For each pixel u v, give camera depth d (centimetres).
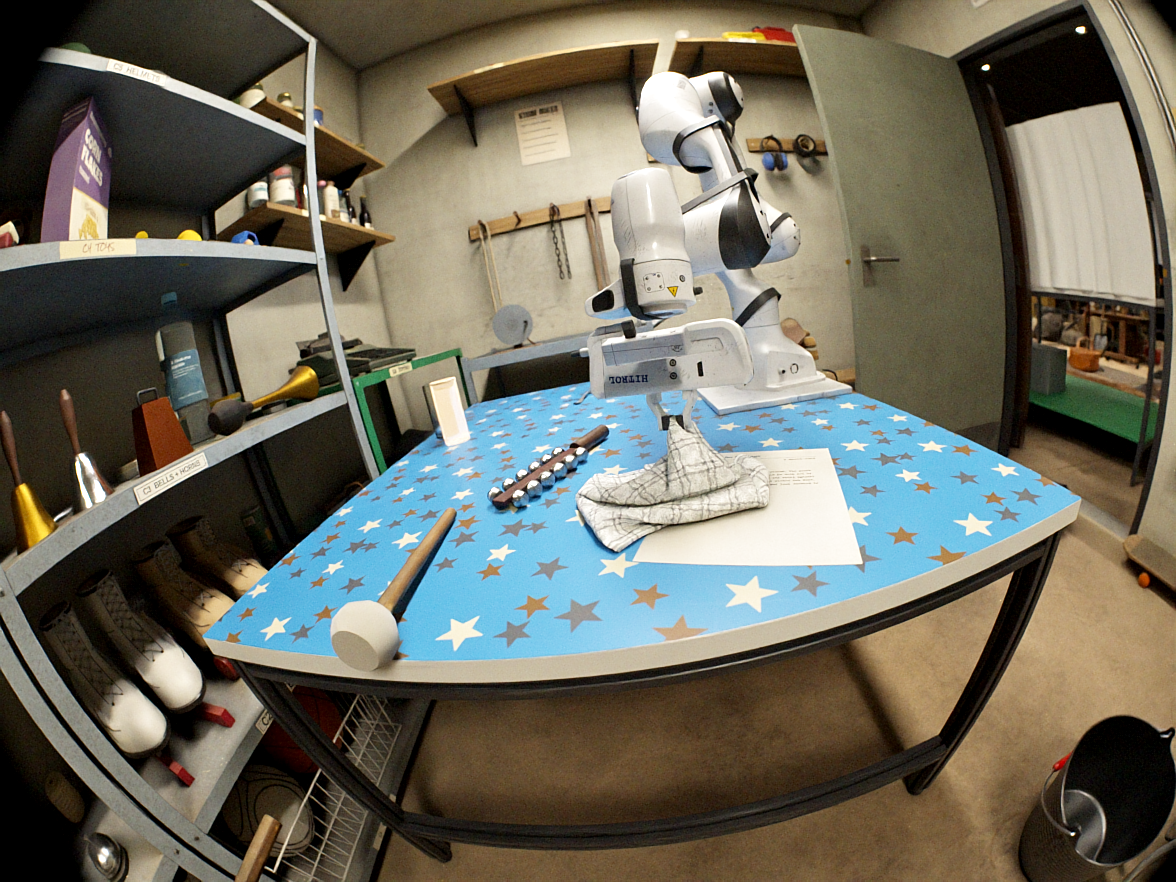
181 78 36.7
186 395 47.2
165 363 43.5
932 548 29.9
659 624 30.2
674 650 28.6
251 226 81.6
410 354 129.1
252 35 41.4
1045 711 47.9
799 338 160.5
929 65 96.8
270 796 40.3
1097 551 78.9
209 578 55.2
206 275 54.9
